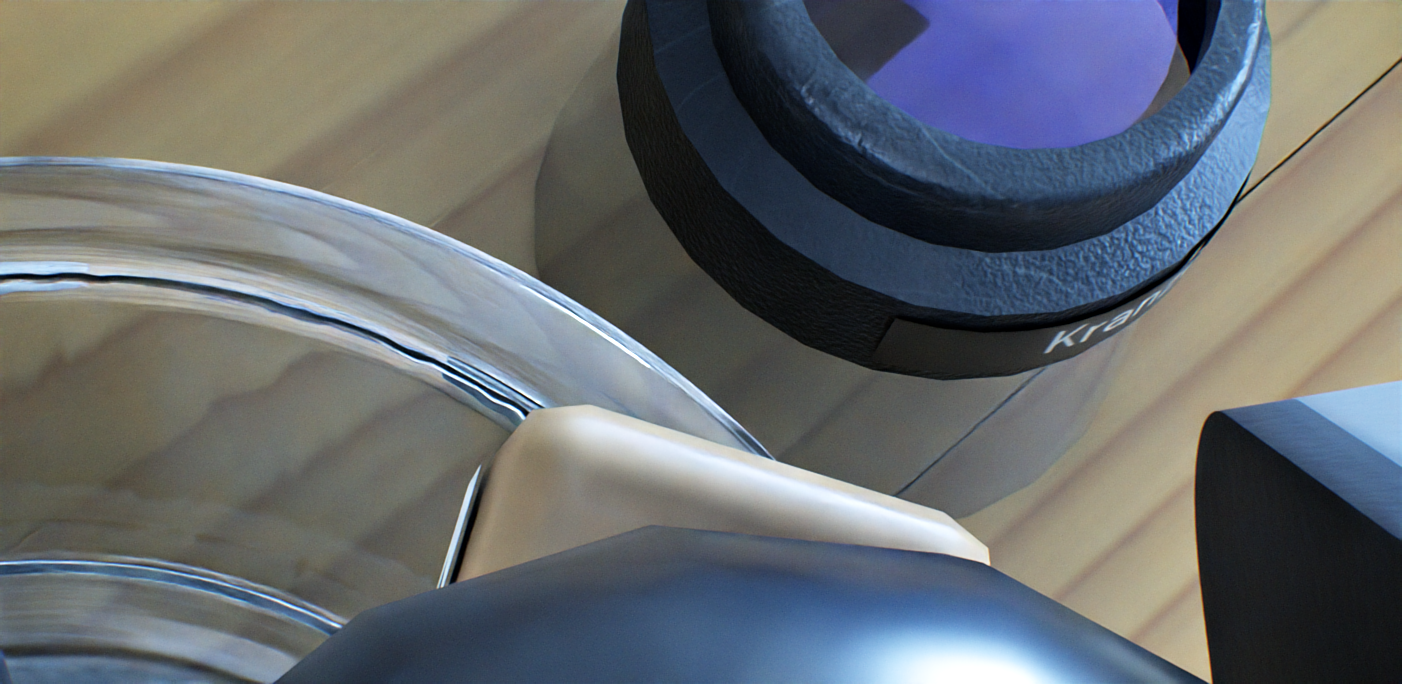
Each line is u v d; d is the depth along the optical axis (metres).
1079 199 0.207
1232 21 0.213
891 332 0.216
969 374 0.222
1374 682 0.059
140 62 0.248
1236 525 0.069
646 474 0.088
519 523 0.087
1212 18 0.215
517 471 0.088
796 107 0.207
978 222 0.208
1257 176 0.263
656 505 0.087
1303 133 0.265
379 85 0.251
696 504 0.087
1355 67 0.269
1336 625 0.062
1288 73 0.267
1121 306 0.217
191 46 0.250
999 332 0.215
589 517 0.087
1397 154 0.266
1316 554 0.062
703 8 0.215
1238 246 0.260
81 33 0.248
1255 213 0.262
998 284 0.213
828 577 0.050
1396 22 0.271
